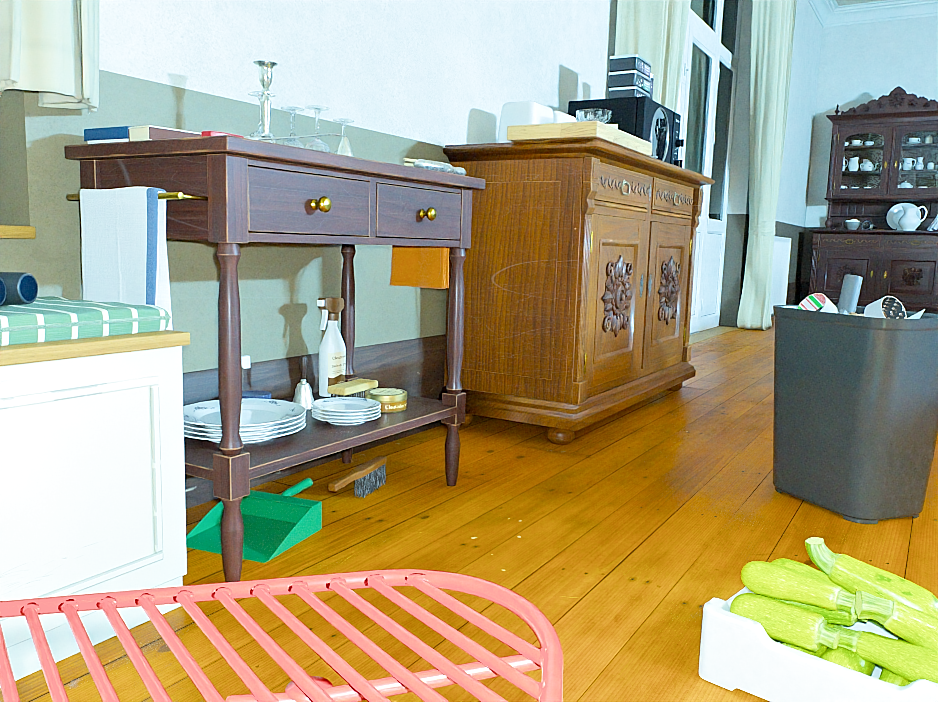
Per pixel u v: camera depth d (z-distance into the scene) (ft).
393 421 6.020
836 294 28.561
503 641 1.223
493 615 4.460
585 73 11.686
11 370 3.467
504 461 7.650
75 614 1.408
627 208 9.032
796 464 6.668
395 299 8.190
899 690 3.265
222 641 1.272
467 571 5.050
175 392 4.229
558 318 8.205
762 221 21.089
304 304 7.031
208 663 3.868
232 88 6.107
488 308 8.610
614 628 4.351
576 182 7.945
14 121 4.842
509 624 4.360
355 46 7.276
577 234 7.998
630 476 7.273
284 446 5.198
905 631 3.408
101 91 5.187
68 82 4.336
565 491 6.767
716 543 5.666
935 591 4.962
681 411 10.290
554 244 8.123
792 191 27.386
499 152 8.251
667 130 10.996
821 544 3.843
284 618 1.339
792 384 6.650
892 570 5.274
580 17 11.350
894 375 5.904
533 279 8.290
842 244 28.279
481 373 8.762
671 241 10.585
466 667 1.181
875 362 5.913
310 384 7.119
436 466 7.407
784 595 3.716
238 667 1.195
